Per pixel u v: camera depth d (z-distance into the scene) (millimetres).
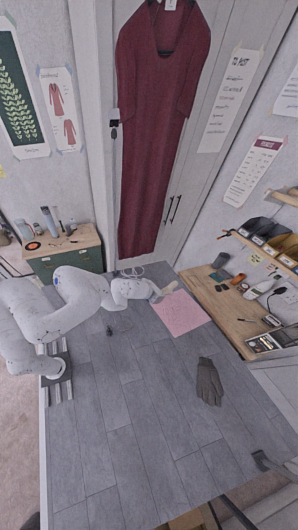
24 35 632
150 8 433
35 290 266
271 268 853
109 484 508
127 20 437
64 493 498
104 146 694
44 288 1009
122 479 514
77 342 792
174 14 452
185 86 575
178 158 827
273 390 1046
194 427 590
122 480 513
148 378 691
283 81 620
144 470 526
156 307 910
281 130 666
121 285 465
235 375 694
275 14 530
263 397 644
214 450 552
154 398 647
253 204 847
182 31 481
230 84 647
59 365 654
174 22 464
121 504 483
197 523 750
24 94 753
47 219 1131
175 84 565
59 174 1067
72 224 1299
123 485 507
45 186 1101
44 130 873
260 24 539
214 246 1167
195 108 676
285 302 836
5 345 287
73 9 569
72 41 675
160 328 832
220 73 609
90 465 534
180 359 737
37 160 972
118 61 488
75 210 1308
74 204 1265
